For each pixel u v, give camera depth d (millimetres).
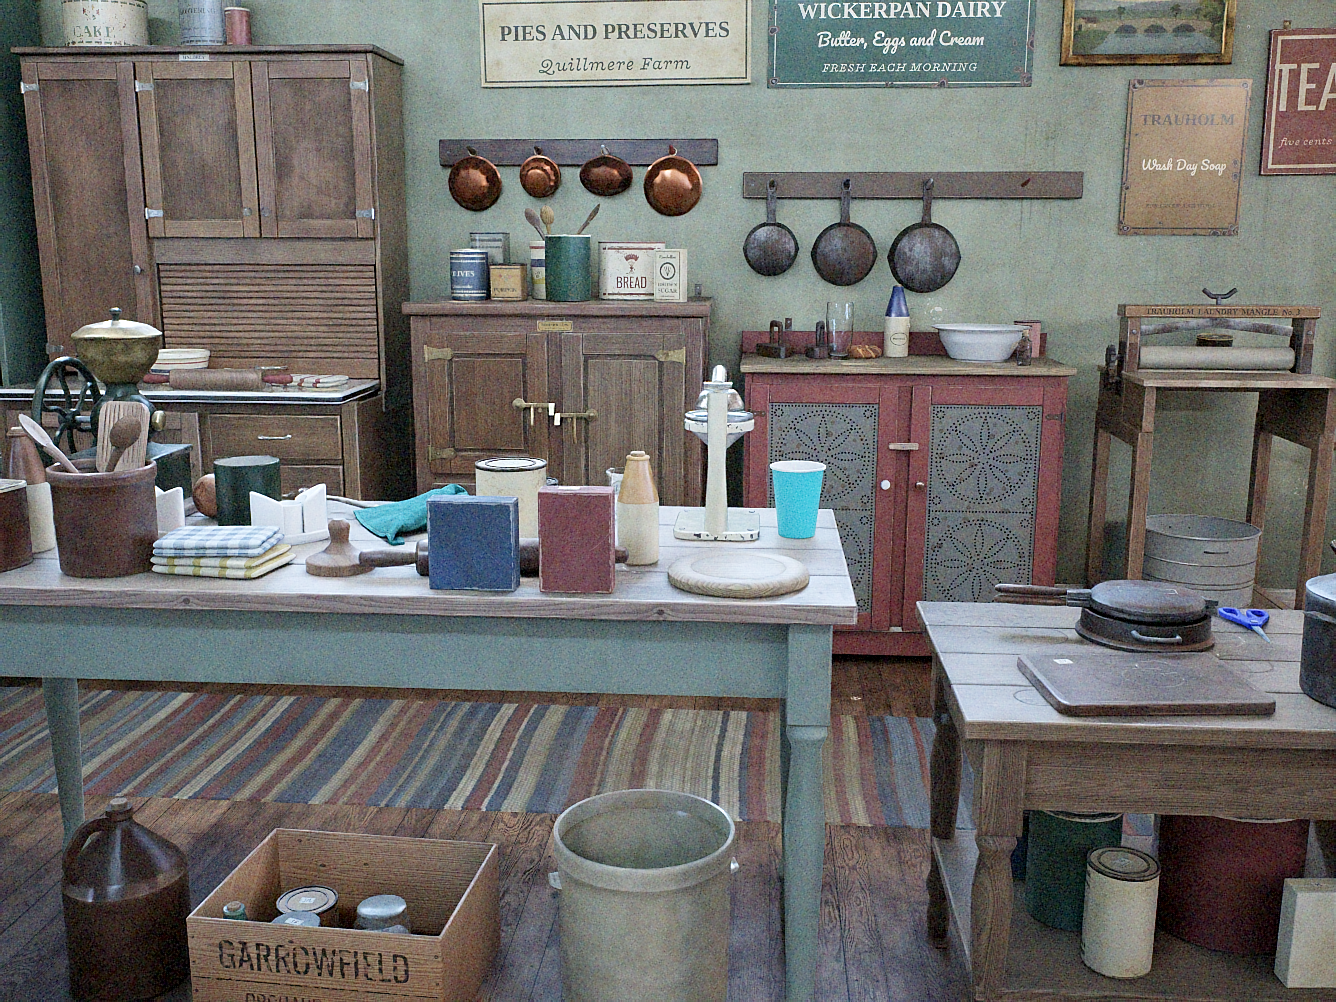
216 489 2086
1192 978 1849
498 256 3836
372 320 3836
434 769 3052
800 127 3937
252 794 2912
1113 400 3748
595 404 3631
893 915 2405
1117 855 1879
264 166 3738
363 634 1780
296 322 3854
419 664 1783
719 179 3986
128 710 3429
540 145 3984
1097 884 1840
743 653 1745
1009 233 3956
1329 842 2043
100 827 2115
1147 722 1698
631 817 2218
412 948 1960
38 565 1865
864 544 3745
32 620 1813
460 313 3604
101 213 3810
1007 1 3812
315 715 3396
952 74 3866
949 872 2158
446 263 4103
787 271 4029
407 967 1968
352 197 3745
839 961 2251
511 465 2011
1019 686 1841
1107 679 1812
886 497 3705
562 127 3989
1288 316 3566
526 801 2879
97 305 3869
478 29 3946
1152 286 3957
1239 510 4080
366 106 3681
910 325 4036
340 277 3817
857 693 3587
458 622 1766
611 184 3943
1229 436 4035
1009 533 3707
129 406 1863
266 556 1821
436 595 1713
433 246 4095
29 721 3349
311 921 2059
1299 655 1978
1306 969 1820
